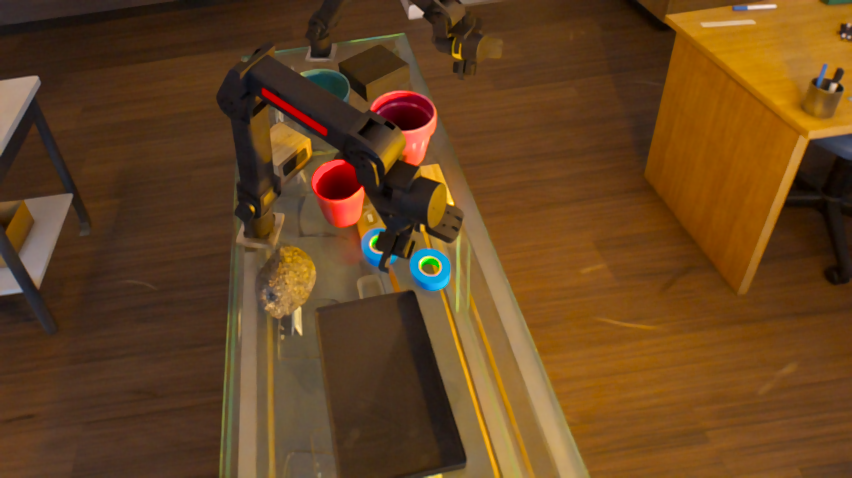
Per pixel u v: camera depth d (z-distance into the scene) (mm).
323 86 1451
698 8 3007
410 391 867
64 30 3974
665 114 2113
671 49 3004
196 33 3726
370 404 858
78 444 1716
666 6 3004
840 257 1846
